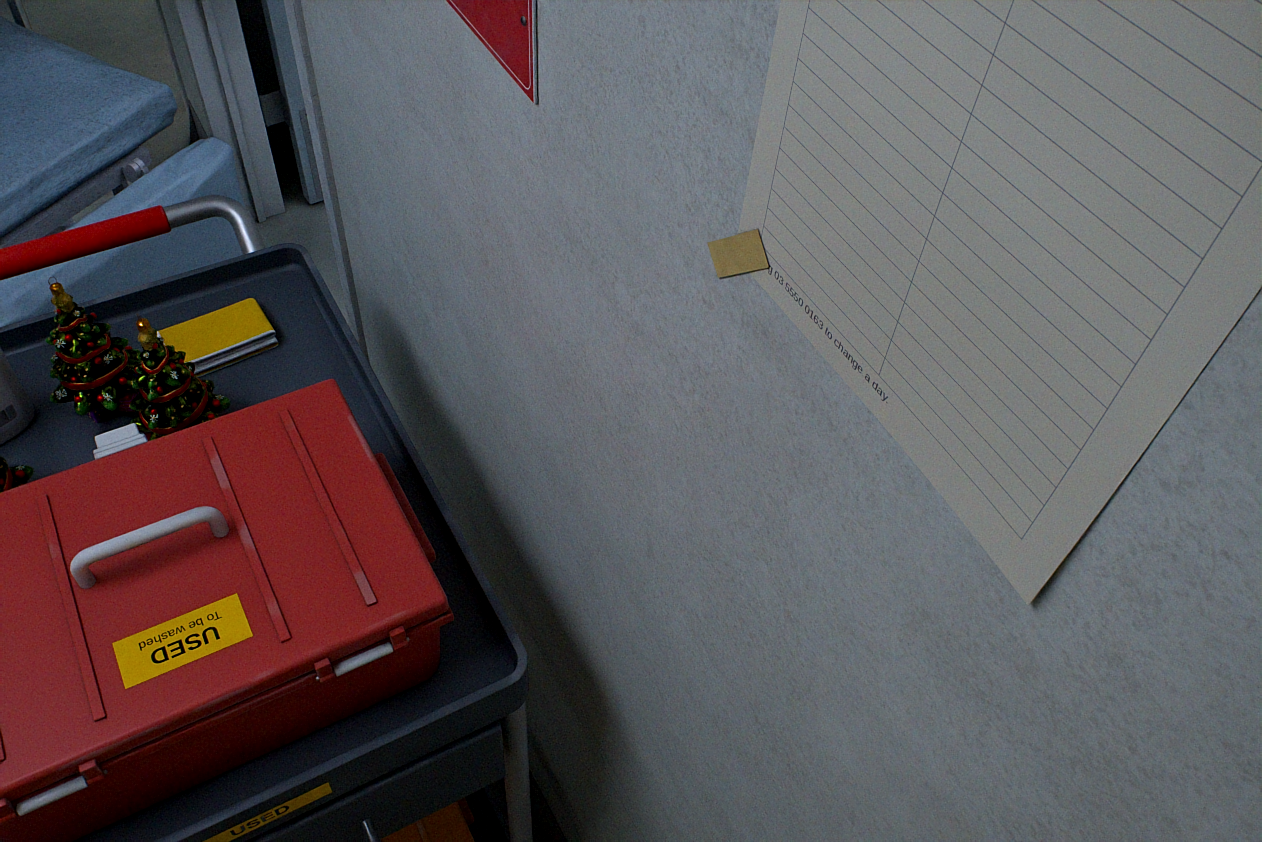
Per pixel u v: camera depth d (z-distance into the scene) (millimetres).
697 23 466
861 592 514
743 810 784
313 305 1163
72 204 1774
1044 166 320
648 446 696
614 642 932
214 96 2291
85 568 769
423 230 1019
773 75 429
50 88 1817
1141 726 371
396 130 979
